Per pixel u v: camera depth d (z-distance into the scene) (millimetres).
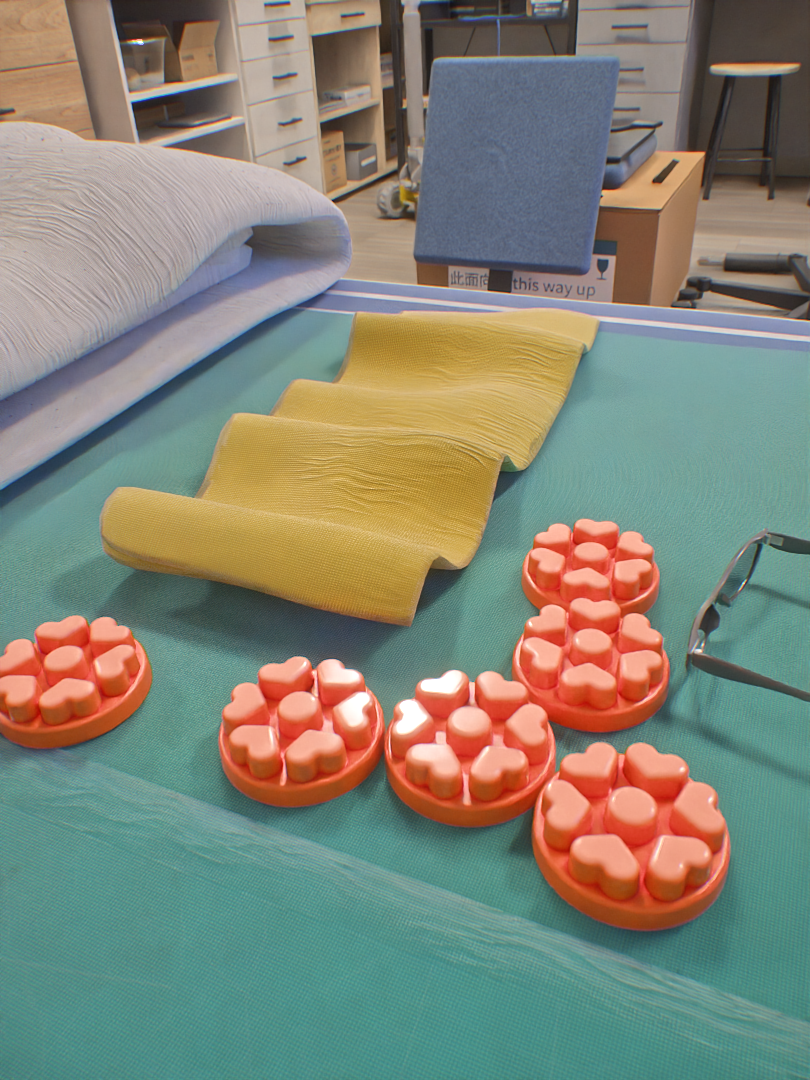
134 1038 313
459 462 587
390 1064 304
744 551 508
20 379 645
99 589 557
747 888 358
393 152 4143
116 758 434
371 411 694
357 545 491
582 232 1925
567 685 429
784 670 465
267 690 444
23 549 602
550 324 887
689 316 911
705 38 3380
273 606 534
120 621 528
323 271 1038
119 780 421
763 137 3608
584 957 335
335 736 405
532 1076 299
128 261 741
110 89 2405
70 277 715
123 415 782
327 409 706
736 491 622
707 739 427
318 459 616
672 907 339
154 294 754
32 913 360
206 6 2754
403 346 811
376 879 368
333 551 490
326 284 1020
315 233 1034
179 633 516
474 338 789
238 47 2792
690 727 434
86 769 428
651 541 574
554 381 757
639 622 465
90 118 2440
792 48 3409
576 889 348
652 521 594
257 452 644
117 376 757
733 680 430
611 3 3077
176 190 787
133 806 407
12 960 341
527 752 398
